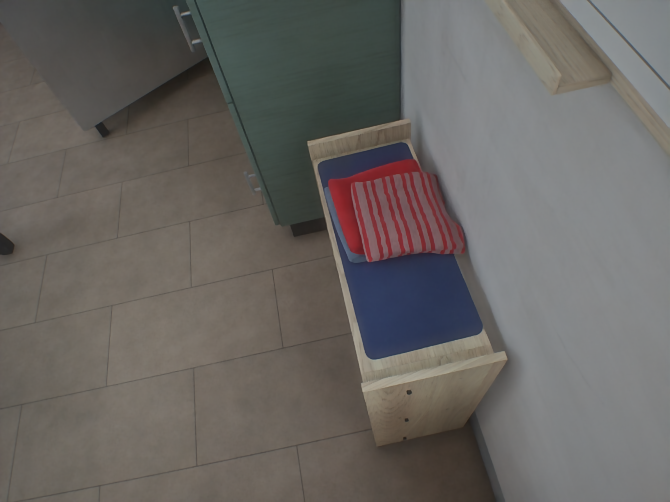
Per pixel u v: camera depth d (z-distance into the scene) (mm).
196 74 2309
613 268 453
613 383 498
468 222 899
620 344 469
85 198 1955
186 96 2227
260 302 1581
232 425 1375
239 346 1506
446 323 863
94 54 1863
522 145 593
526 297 693
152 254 1750
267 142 1294
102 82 1956
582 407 585
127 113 2220
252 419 1376
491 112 667
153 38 1983
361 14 1024
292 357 1463
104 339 1585
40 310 1683
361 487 1242
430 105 976
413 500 1208
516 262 702
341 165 1103
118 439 1395
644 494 480
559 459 698
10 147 2210
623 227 423
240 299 1598
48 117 2293
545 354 668
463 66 734
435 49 855
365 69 1149
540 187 570
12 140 2237
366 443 1299
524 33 393
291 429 1347
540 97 519
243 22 990
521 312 727
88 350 1570
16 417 1474
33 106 2362
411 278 921
